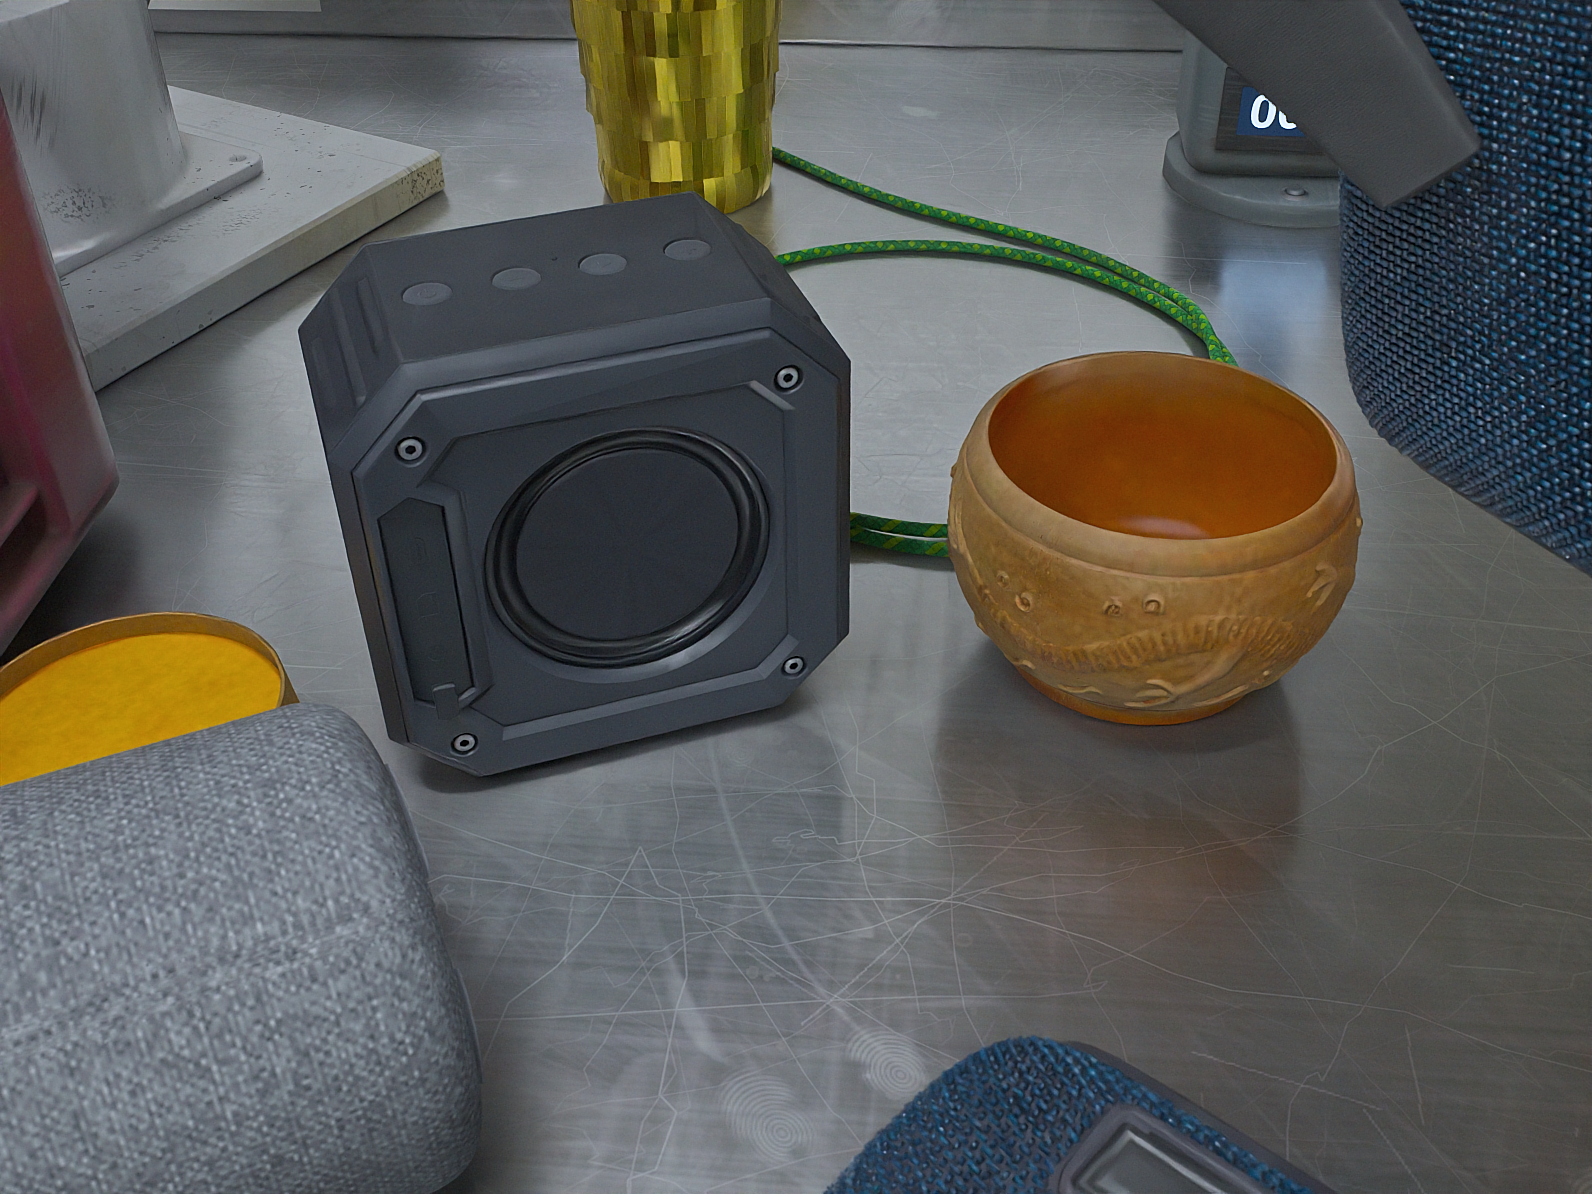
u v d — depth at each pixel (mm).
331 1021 230
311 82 673
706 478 333
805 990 312
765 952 319
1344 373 482
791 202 578
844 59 683
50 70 487
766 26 538
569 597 339
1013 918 324
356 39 711
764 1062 299
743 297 313
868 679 380
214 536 428
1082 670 345
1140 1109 192
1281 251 543
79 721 331
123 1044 221
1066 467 404
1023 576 341
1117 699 351
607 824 346
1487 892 327
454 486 310
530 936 323
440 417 298
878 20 686
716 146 552
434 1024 237
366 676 384
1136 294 517
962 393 477
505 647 335
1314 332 501
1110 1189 186
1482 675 378
